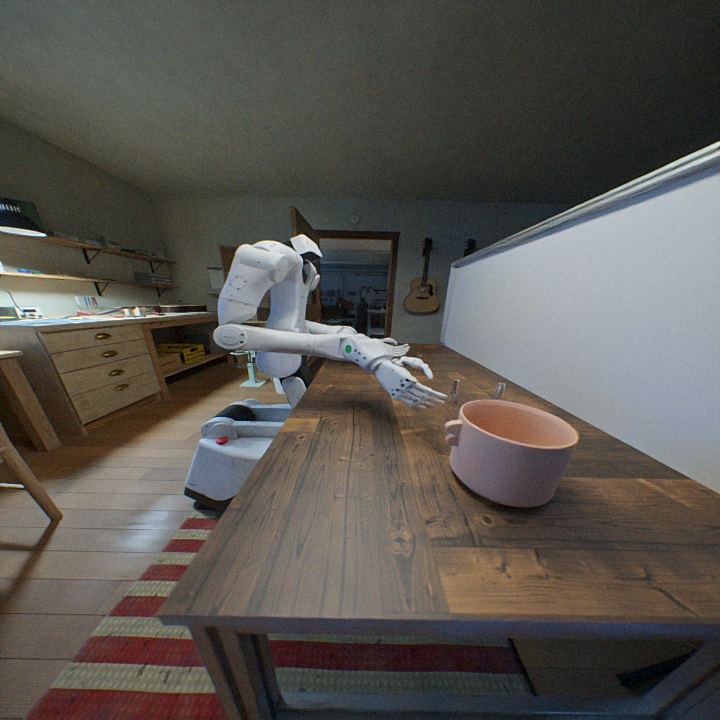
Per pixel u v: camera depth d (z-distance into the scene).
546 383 0.743
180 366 2.289
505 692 0.527
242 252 0.567
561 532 0.308
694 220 0.421
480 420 0.442
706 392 0.398
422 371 1.022
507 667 0.563
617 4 0.863
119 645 0.583
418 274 2.807
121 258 2.262
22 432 1.443
